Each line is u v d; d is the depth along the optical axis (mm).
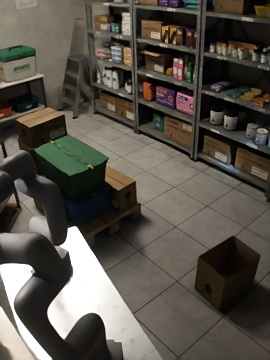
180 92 3583
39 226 1232
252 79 3236
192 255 2554
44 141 2993
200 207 3034
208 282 2111
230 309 2136
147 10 3916
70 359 796
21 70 3984
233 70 3363
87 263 1441
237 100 2974
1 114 4098
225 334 1986
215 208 3014
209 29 3154
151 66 3776
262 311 2106
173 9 3094
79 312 1235
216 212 2967
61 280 818
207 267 2063
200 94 3269
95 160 2501
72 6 4515
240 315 2093
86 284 1346
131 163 3709
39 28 4351
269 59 2617
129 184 2729
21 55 3858
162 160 3741
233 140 3405
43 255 789
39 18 4291
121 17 4155
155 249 2622
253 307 2136
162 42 3427
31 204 3151
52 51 4618
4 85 3869
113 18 4082
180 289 2293
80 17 4667
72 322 1199
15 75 3961
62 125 3066
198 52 3081
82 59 4518
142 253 2592
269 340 1929
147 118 4434
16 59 3870
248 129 3085
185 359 1865
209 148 3534
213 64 3522
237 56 2878
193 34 3094
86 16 4158
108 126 4527
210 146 3512
